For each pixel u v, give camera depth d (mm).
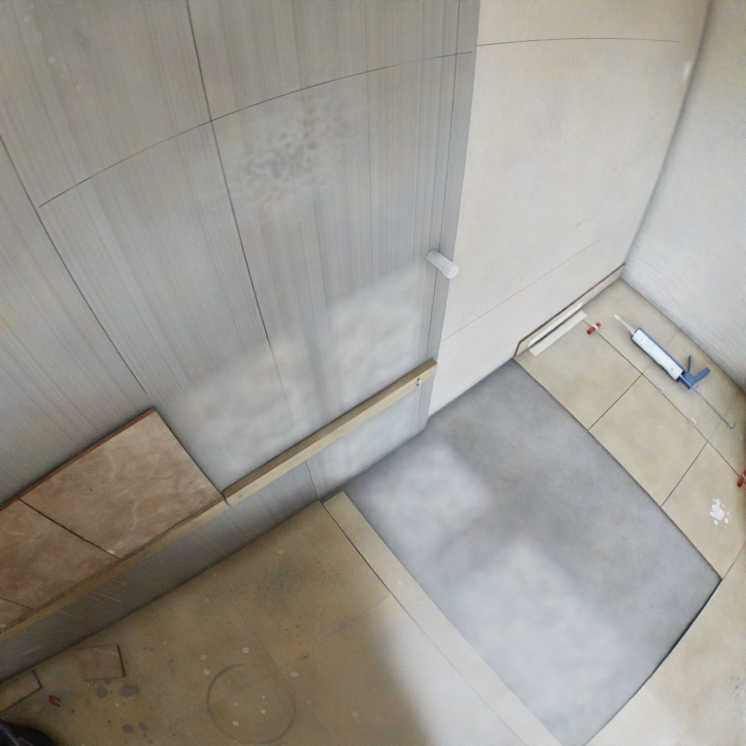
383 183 591
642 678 885
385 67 455
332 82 435
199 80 352
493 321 1175
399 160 577
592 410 1340
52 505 582
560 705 882
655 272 1494
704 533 1082
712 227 1180
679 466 1211
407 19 417
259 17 334
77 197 357
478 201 779
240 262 543
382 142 538
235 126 411
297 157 484
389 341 884
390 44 433
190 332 568
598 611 1014
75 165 334
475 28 470
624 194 1168
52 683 894
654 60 770
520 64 585
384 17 401
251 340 651
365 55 429
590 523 1154
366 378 928
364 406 981
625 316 1547
